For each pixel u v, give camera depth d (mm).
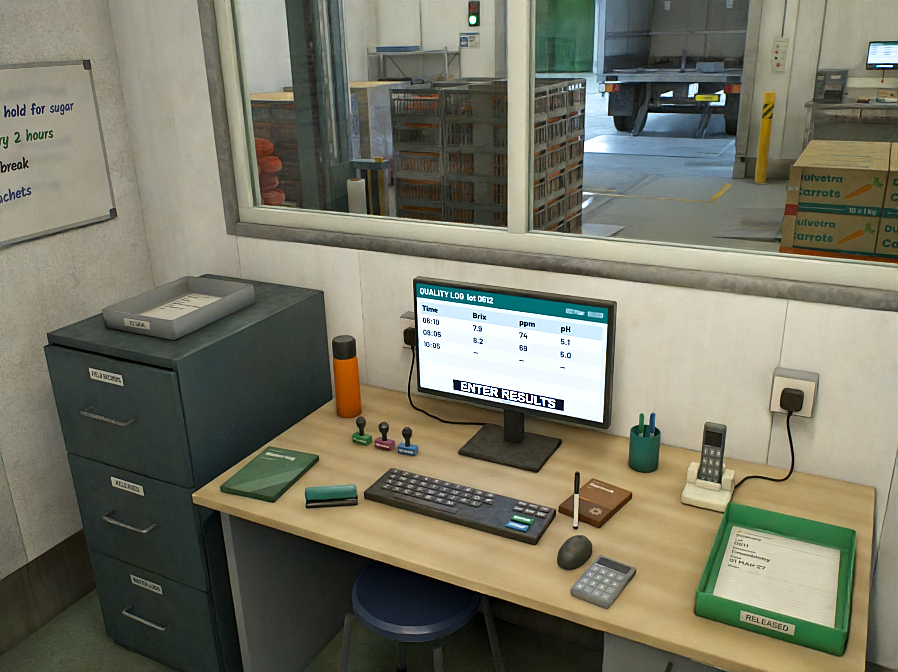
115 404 2082
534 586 1579
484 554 1679
